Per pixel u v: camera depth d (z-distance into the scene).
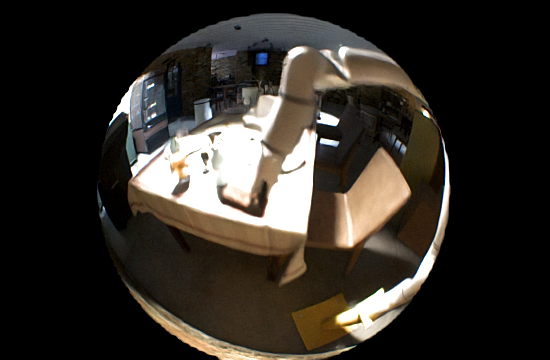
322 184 1.861
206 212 0.509
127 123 0.862
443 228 0.126
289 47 4.999
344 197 1.031
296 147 0.301
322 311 0.820
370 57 0.127
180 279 0.937
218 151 0.532
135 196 0.638
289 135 0.275
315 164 1.366
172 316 0.575
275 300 0.912
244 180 0.637
